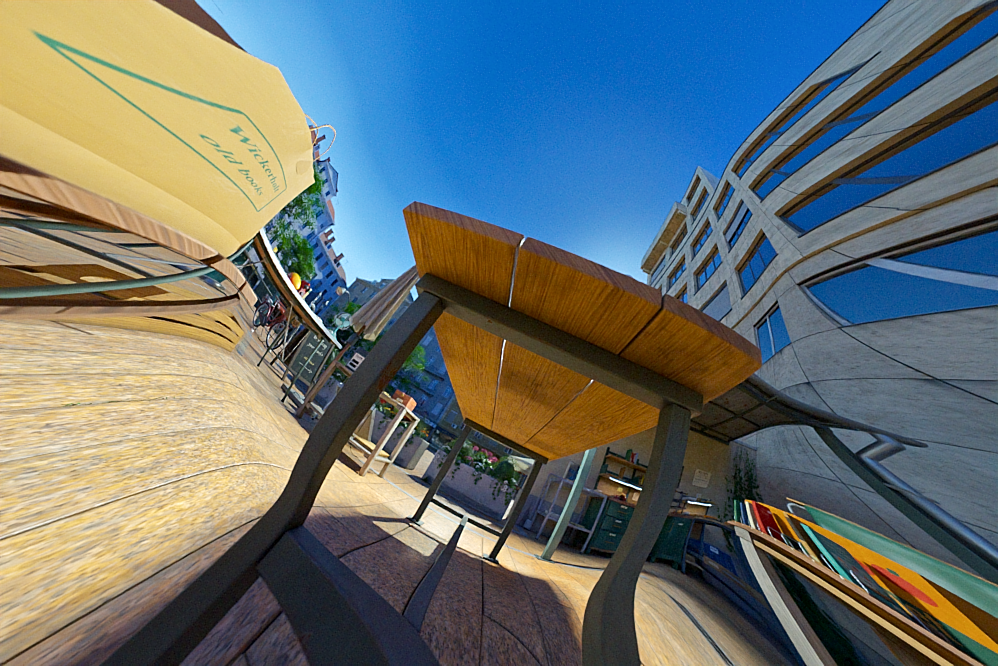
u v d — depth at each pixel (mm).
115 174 221
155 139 222
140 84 213
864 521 2493
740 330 6398
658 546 2319
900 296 3015
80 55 203
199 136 232
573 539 2978
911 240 3162
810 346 3313
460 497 2900
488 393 932
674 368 378
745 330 6093
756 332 5529
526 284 393
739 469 3390
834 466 2672
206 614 189
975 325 2613
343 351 2517
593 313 374
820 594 2578
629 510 2684
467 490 2959
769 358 4388
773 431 3384
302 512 237
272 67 245
